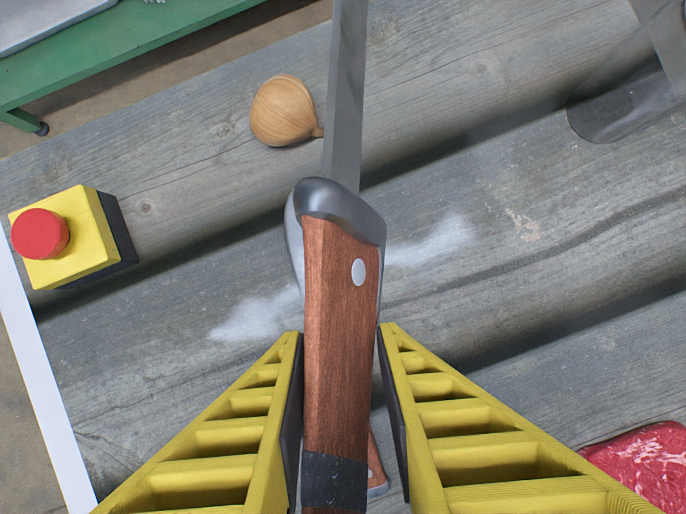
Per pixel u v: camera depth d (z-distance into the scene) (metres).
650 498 0.374
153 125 0.436
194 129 0.434
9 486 1.310
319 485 0.103
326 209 0.107
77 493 0.426
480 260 0.411
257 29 1.333
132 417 0.423
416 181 0.418
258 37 1.332
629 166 0.407
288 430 0.086
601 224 0.406
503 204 0.412
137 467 0.421
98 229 0.380
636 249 0.403
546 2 0.419
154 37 1.140
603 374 0.399
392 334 0.119
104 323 0.429
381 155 0.421
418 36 0.424
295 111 0.376
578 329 0.402
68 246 0.379
